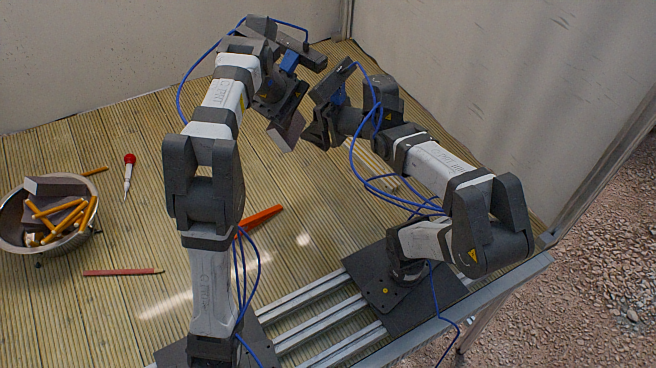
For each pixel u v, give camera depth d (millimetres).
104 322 896
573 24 837
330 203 1105
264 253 1009
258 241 1029
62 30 1110
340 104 842
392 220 1078
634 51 758
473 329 1498
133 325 894
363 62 1483
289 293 949
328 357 842
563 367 1634
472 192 572
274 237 1037
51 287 941
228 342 688
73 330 884
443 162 651
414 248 792
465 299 956
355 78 1427
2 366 837
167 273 970
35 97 1189
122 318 903
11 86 1138
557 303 1795
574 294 1816
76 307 915
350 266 954
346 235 1047
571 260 1922
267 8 1360
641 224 2056
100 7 1120
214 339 702
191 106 1317
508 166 1127
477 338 1692
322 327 873
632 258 1934
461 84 1156
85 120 1265
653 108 733
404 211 1097
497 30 999
